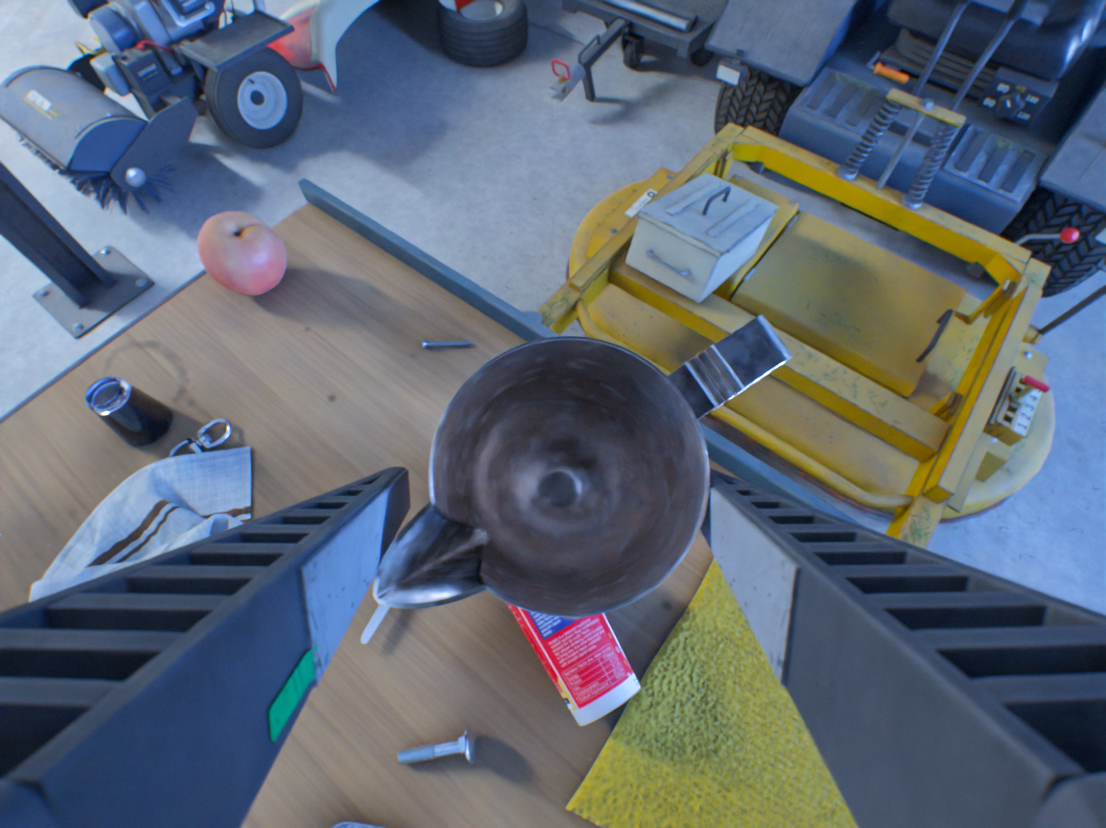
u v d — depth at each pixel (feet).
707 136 6.756
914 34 4.417
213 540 0.298
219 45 5.397
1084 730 0.167
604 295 4.733
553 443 0.667
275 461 1.623
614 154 6.588
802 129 4.691
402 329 1.852
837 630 0.238
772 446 3.324
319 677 0.290
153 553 1.413
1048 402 4.231
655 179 5.124
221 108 5.891
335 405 1.713
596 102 7.089
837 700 0.237
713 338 3.884
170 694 0.179
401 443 1.650
